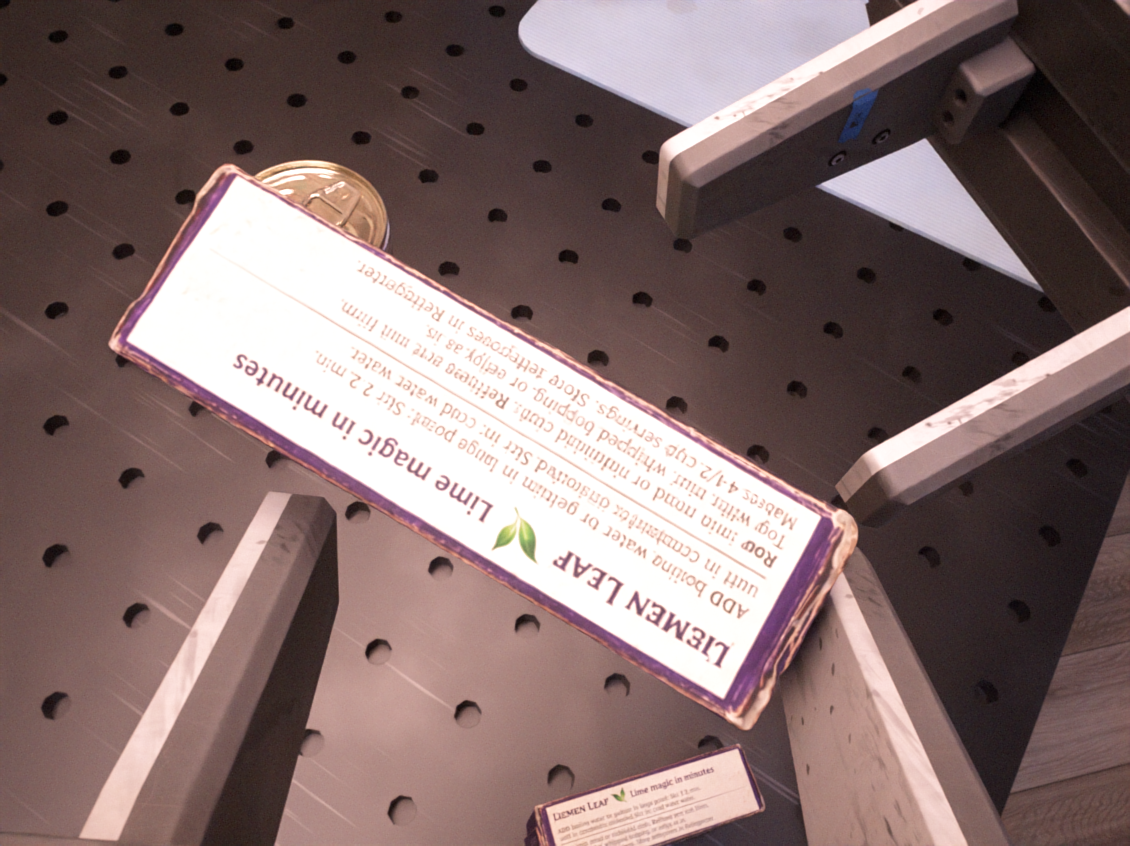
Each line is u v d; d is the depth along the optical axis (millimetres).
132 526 459
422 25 638
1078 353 129
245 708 89
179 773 80
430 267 547
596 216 576
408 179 576
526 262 555
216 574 452
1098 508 516
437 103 607
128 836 75
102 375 495
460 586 461
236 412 106
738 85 635
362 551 465
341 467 105
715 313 551
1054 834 1190
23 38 599
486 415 106
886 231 593
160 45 607
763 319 553
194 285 108
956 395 541
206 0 630
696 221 157
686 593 104
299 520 117
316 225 109
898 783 91
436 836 409
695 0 671
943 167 618
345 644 443
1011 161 167
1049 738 1247
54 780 404
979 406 129
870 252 584
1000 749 450
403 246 552
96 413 485
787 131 146
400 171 578
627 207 582
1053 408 128
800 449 515
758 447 516
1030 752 1236
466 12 648
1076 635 1318
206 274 108
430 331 108
